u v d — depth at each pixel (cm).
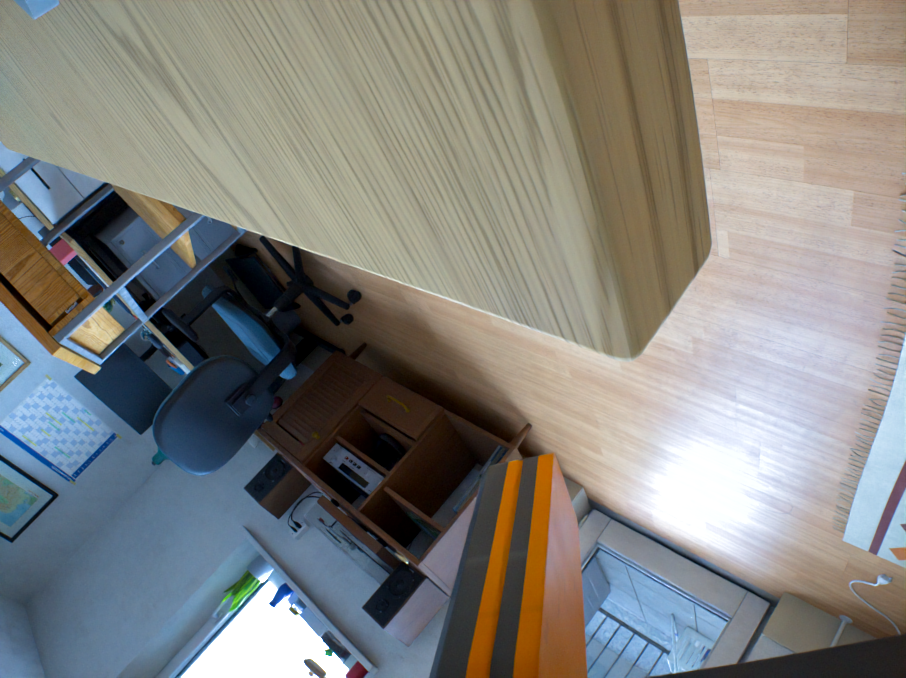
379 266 11.7
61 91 20.1
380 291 237.4
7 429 296.7
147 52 11.5
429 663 221.0
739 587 207.6
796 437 124.8
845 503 128.6
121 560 323.5
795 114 73.9
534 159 6.4
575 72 5.5
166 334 290.2
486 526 9.6
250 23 8.1
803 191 81.7
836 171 75.5
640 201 7.0
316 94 8.4
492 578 8.3
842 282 88.0
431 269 10.3
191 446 221.4
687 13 73.9
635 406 166.3
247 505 316.7
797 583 176.2
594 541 244.5
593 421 192.9
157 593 296.3
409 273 11.0
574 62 5.4
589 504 257.7
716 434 147.4
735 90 77.7
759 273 99.6
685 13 74.1
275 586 295.0
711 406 140.0
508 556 8.7
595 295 7.5
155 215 181.1
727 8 69.6
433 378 275.7
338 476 275.4
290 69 8.3
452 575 221.5
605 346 8.3
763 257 96.4
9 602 316.1
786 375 113.2
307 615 276.4
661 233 7.6
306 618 275.4
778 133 77.9
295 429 275.0
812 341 101.7
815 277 91.3
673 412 154.4
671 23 6.4
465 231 8.5
